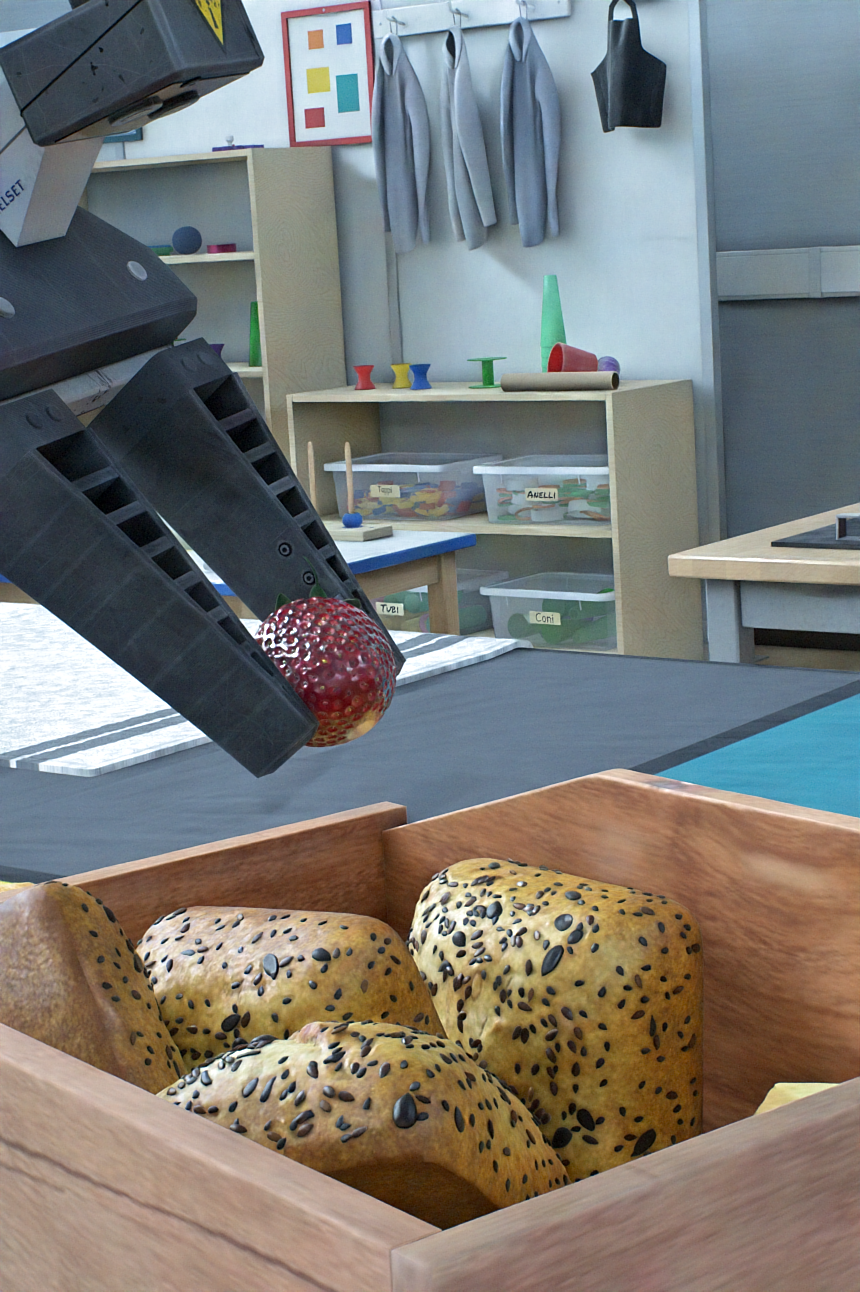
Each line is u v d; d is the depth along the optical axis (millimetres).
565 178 6052
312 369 6426
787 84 6025
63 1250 481
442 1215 554
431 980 669
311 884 780
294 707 544
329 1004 616
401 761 1279
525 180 5999
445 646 1587
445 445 6373
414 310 6402
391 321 6446
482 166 6101
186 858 750
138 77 526
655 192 5905
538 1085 643
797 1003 652
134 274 594
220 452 593
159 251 6734
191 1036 635
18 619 1813
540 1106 645
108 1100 462
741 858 660
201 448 595
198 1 536
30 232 562
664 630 5860
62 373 571
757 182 6120
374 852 794
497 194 6182
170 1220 444
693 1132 658
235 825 1163
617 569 5692
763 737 1283
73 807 1220
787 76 6021
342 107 6416
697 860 675
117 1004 607
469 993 655
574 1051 638
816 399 6124
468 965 658
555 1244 396
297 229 6347
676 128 5841
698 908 677
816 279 6000
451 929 667
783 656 6162
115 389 594
